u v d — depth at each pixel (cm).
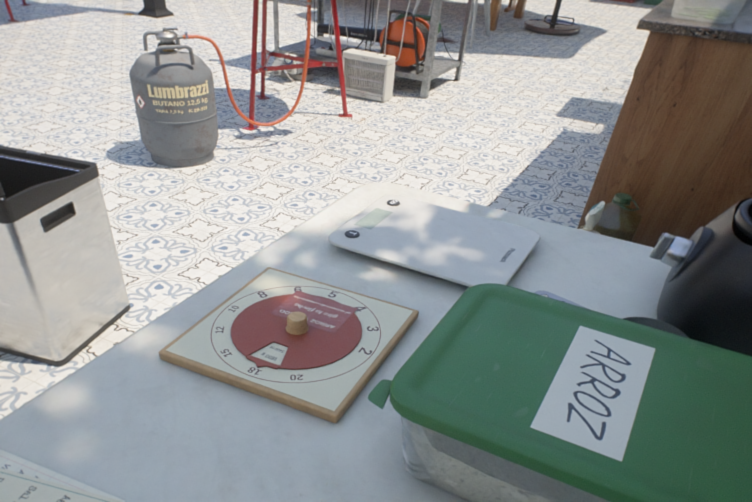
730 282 58.2
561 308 51.5
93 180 144.3
